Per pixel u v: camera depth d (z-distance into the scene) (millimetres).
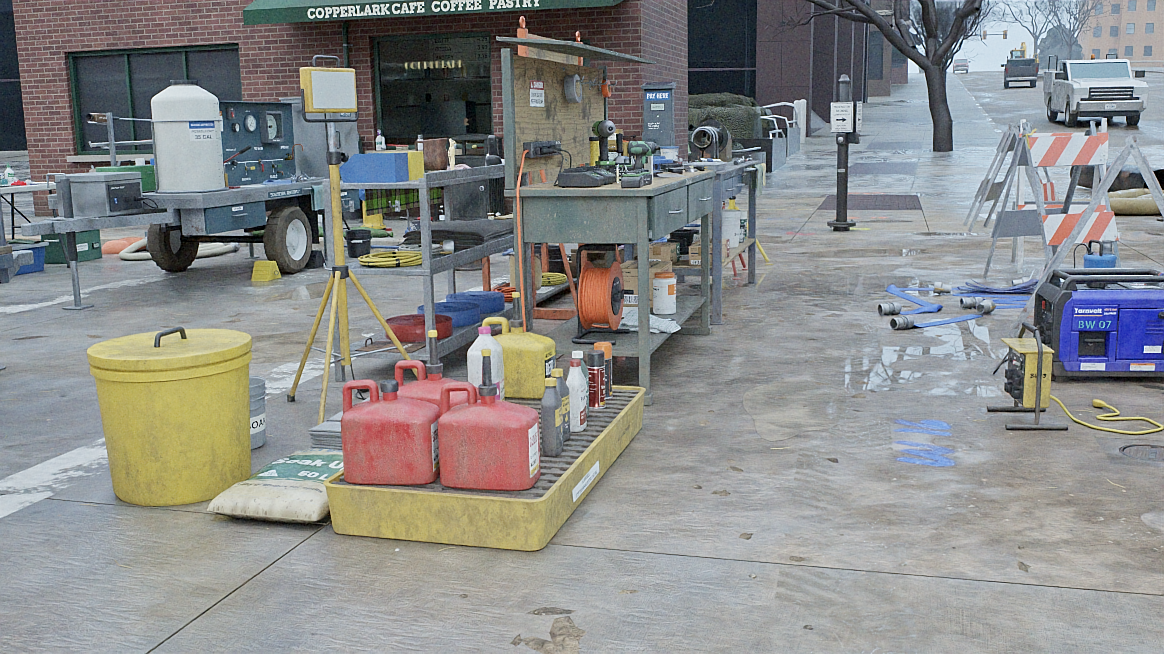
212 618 2572
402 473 3051
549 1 12187
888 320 6197
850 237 10580
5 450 3983
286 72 14249
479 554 2931
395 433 3032
